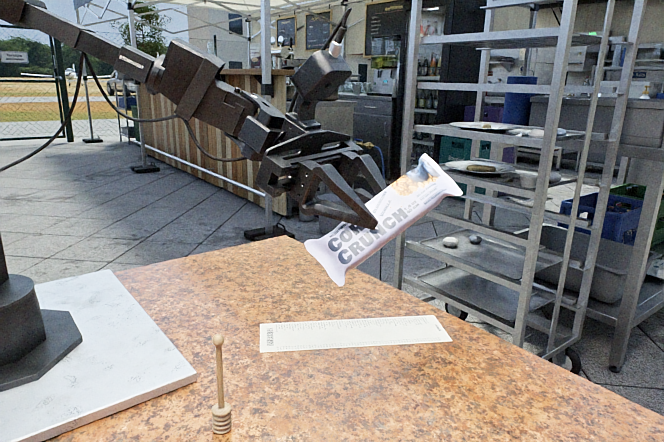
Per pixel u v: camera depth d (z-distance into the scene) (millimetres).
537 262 1689
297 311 744
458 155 4319
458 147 4622
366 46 6194
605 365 1861
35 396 514
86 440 473
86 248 2981
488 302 1705
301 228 3475
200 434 484
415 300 790
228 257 960
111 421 500
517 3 1674
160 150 5843
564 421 515
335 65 451
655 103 1571
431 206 461
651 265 2169
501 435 492
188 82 509
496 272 1556
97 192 4391
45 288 772
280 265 925
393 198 470
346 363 611
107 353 596
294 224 3565
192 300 773
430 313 747
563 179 1631
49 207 3867
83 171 5321
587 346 1993
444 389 564
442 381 579
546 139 1288
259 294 799
